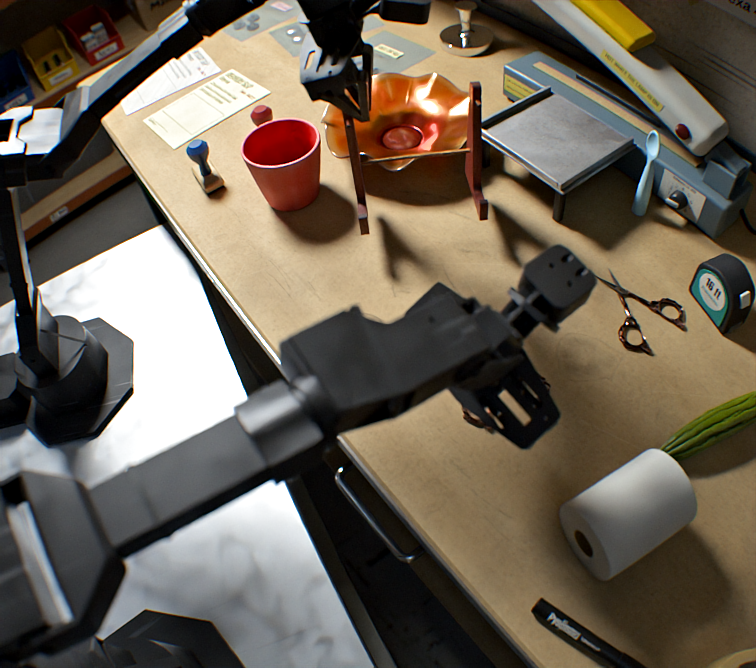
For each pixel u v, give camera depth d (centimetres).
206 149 85.0
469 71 100.8
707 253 74.3
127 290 94.9
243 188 89.0
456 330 38.0
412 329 37.6
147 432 80.3
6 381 80.8
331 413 34.2
